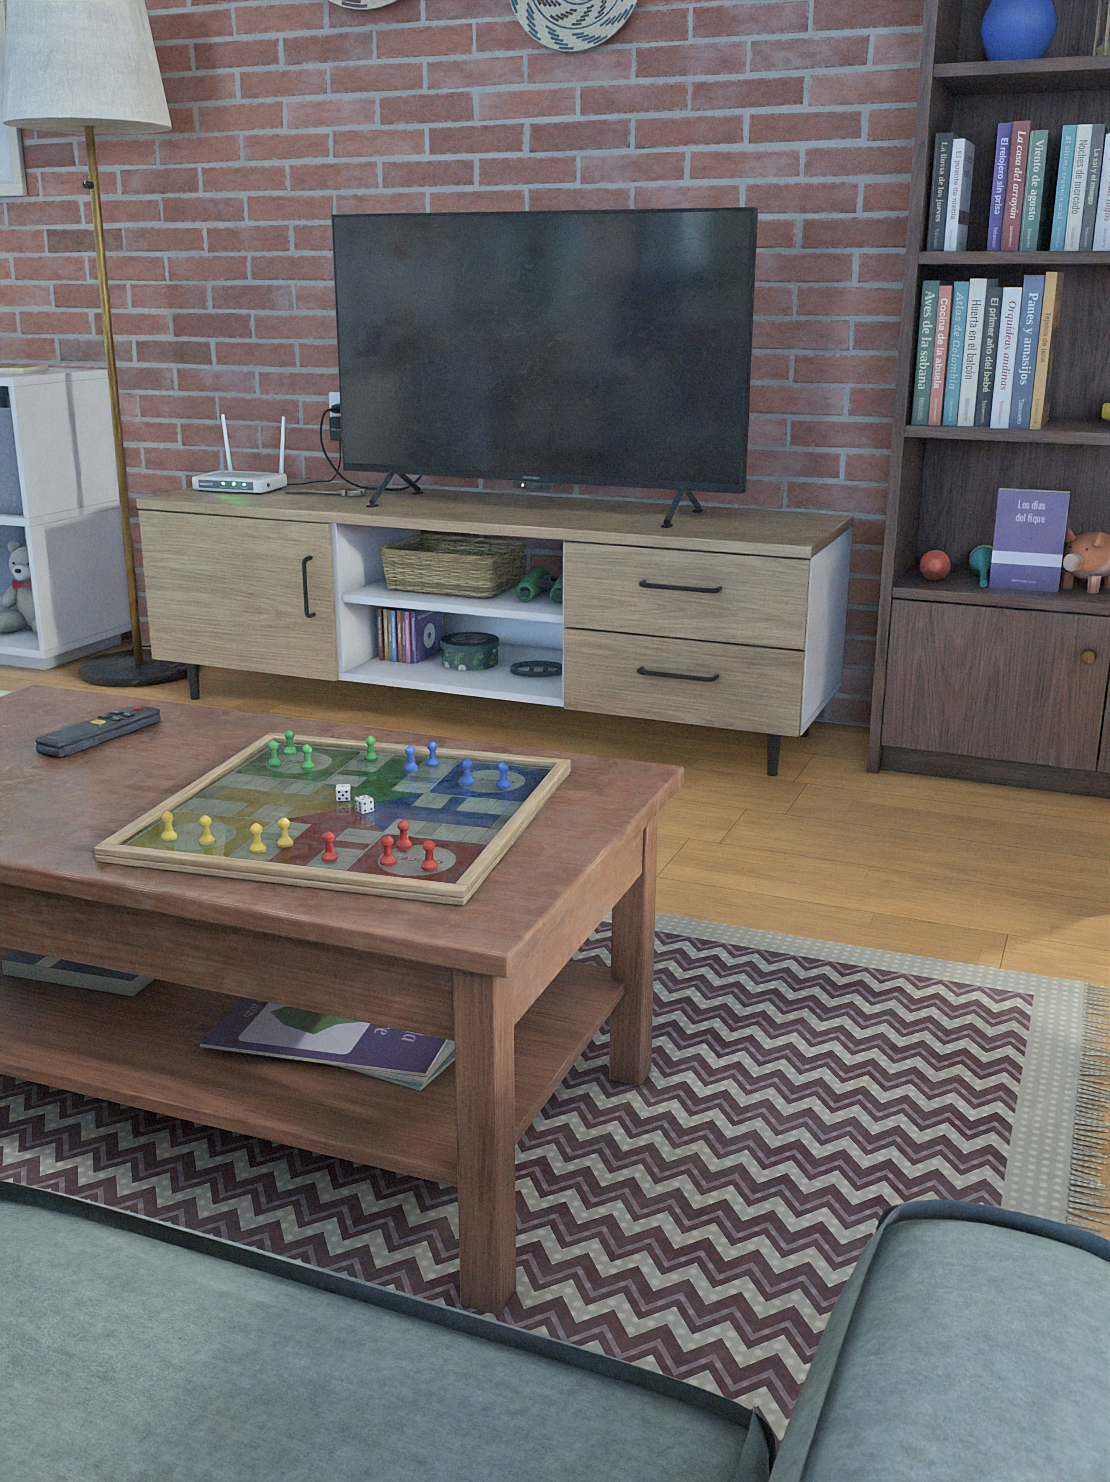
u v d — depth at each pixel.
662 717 2.941
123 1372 0.730
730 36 2.961
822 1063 1.863
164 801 1.562
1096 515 2.935
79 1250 0.833
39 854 1.461
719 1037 1.927
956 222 2.635
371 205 3.377
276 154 3.432
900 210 2.933
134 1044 1.625
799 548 2.725
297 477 3.673
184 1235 0.870
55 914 1.479
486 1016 1.305
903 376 2.712
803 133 2.961
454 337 3.093
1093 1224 1.550
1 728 1.870
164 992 1.743
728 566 2.791
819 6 2.878
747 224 2.786
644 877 1.719
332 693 3.534
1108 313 2.817
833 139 2.943
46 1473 0.670
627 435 3.007
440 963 1.276
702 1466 0.691
